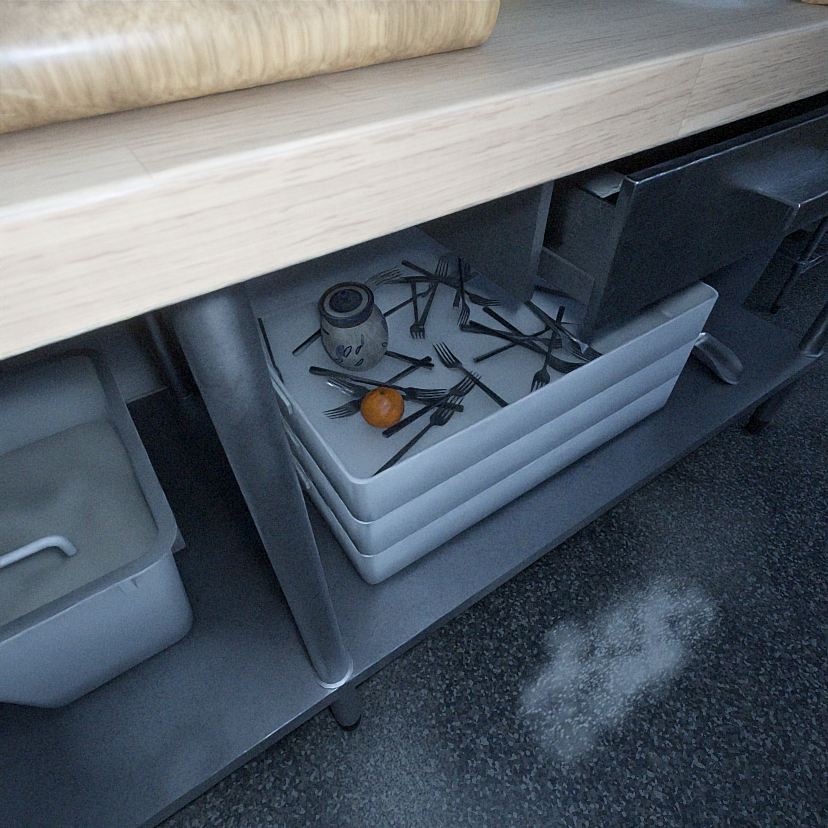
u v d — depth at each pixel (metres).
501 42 0.280
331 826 0.771
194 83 0.202
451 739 0.847
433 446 0.612
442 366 0.827
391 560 0.727
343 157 0.195
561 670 0.918
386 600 0.745
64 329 0.176
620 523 1.121
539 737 0.850
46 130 0.190
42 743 0.624
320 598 0.505
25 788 0.594
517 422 0.691
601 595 1.012
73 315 0.175
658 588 1.022
